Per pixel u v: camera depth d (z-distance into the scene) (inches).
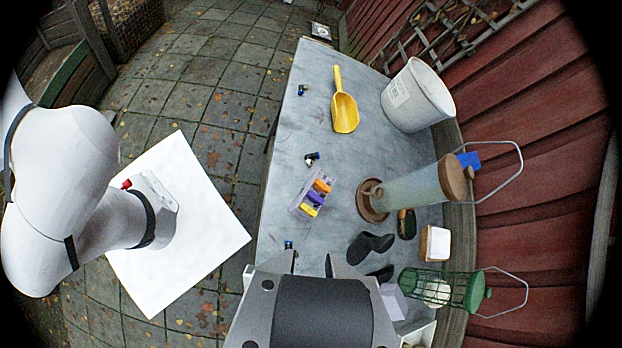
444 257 15.70
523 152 10.72
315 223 13.55
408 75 15.00
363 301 2.16
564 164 5.38
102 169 4.13
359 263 13.30
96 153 3.66
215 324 32.88
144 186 12.47
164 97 40.73
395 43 31.57
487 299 11.11
